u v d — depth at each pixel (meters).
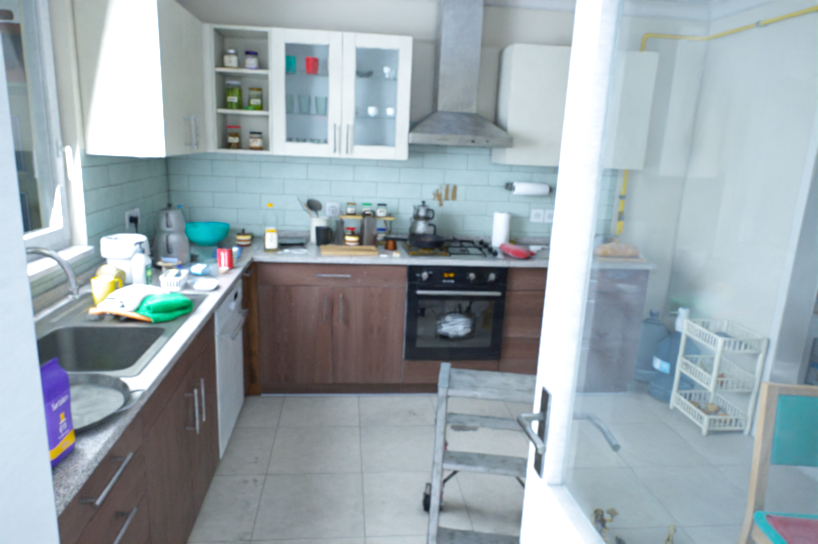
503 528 2.372
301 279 3.259
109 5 2.336
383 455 2.880
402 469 2.765
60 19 2.277
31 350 0.821
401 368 3.453
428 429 3.160
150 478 1.641
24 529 0.812
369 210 3.536
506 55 3.472
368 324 3.365
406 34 3.548
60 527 1.116
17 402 0.788
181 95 2.736
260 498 2.499
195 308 2.169
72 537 1.167
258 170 3.652
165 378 1.764
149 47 2.389
